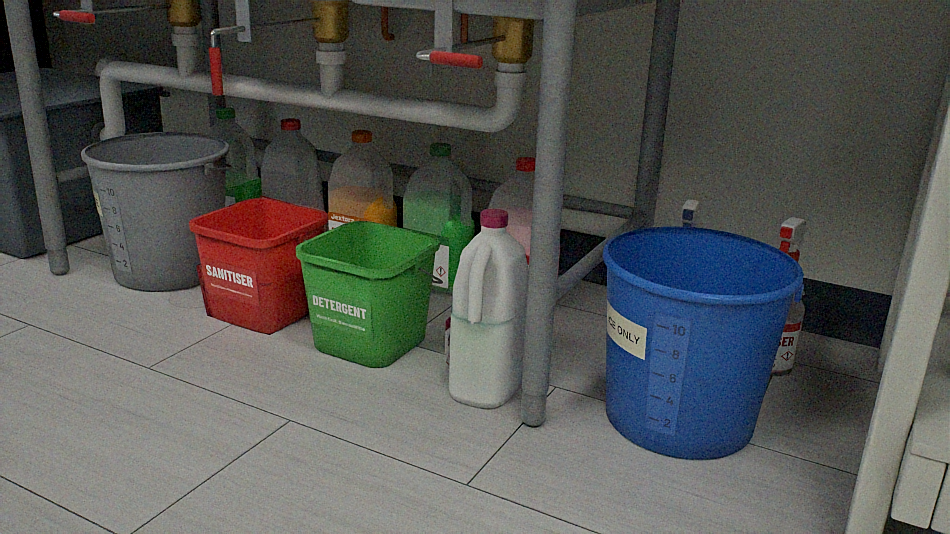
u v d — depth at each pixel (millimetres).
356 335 1391
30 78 1576
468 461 1172
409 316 1427
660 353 1131
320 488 1105
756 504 1103
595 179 1725
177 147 1802
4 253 1833
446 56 1074
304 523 1039
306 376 1377
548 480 1137
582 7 1137
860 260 1523
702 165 1608
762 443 1237
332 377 1377
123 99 1933
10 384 1324
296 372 1388
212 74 1278
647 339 1138
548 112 1074
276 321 1509
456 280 1273
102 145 1711
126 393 1310
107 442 1186
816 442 1244
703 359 1114
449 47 1149
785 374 1437
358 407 1294
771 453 1214
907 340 900
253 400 1303
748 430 1205
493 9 1105
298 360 1427
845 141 1472
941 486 898
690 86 1572
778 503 1106
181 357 1423
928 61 1373
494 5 1102
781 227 1328
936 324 881
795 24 1452
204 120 2213
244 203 1617
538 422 1248
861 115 1447
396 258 1516
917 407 954
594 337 1545
